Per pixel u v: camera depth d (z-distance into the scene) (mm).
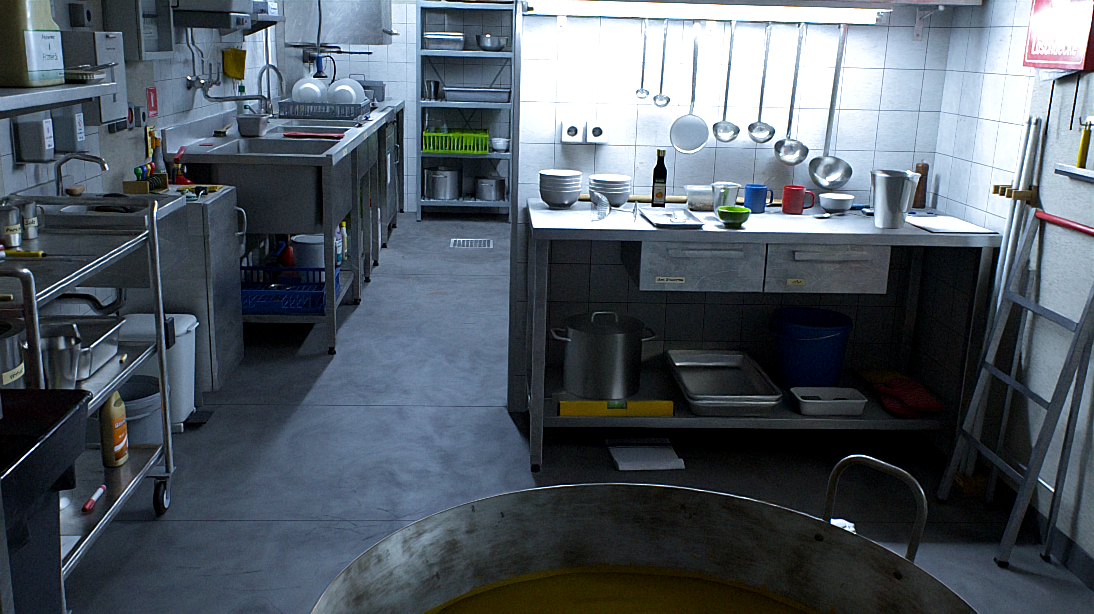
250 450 3564
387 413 3946
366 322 5174
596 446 3686
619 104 3722
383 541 1363
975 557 2967
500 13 8063
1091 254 2836
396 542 1384
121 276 3062
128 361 2841
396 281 6046
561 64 3675
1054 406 2803
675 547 1548
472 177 8378
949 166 3708
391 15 7268
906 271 3940
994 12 3400
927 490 3404
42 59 2503
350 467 3448
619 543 1554
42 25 2502
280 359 4555
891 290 3957
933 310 3821
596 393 3574
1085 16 2785
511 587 1489
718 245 3280
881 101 3769
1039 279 3098
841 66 3729
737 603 1464
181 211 3376
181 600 2623
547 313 3908
